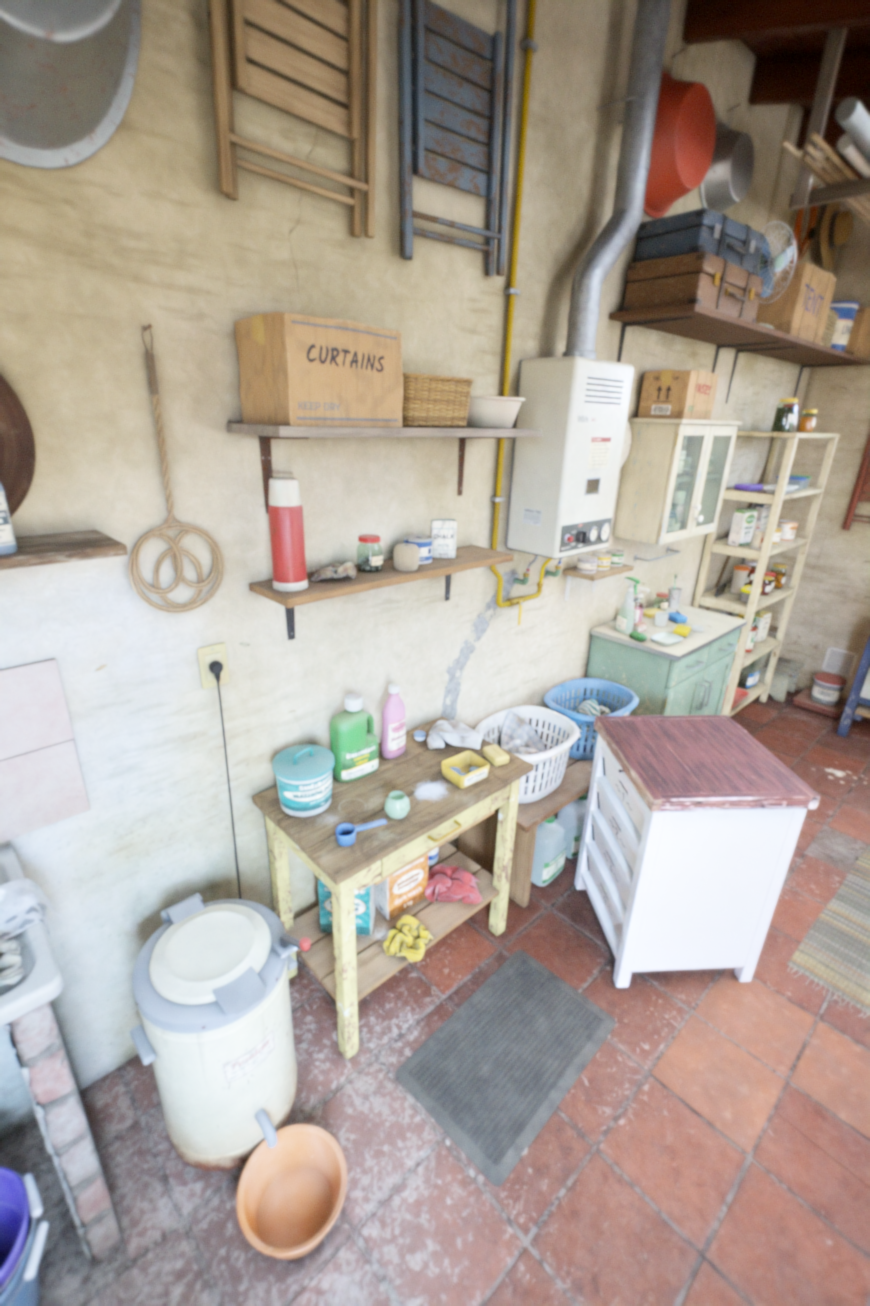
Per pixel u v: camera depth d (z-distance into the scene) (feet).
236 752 5.594
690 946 6.519
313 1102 5.484
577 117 6.145
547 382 6.405
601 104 6.319
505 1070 5.793
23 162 3.387
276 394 4.184
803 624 13.976
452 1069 5.784
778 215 9.696
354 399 4.494
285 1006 4.847
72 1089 3.832
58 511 4.034
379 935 6.392
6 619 4.013
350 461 5.502
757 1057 6.000
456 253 5.621
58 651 4.291
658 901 6.227
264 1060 4.653
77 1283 4.310
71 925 4.981
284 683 5.736
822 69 6.165
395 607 6.442
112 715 4.694
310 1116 5.374
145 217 3.878
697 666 8.900
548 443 6.577
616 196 6.436
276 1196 4.807
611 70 6.273
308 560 5.509
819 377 12.626
